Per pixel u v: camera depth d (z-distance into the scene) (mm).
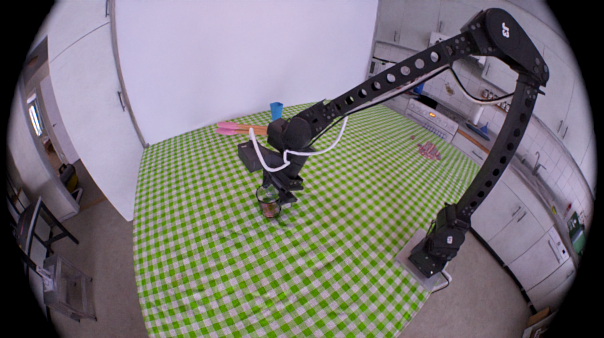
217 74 761
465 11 738
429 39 1231
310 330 275
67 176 1052
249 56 796
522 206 702
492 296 691
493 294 701
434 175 692
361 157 751
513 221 792
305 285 357
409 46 1498
